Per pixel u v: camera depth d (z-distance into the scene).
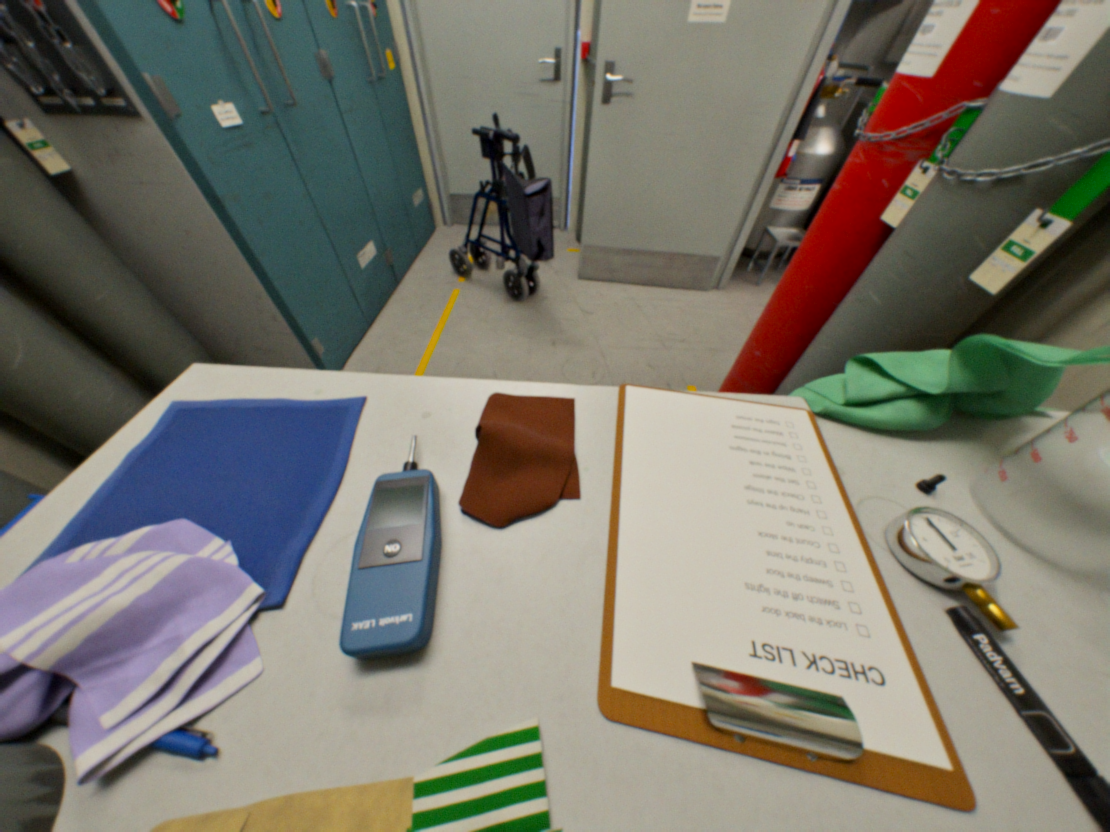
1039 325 0.703
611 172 1.887
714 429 0.388
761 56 1.482
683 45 1.497
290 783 0.210
